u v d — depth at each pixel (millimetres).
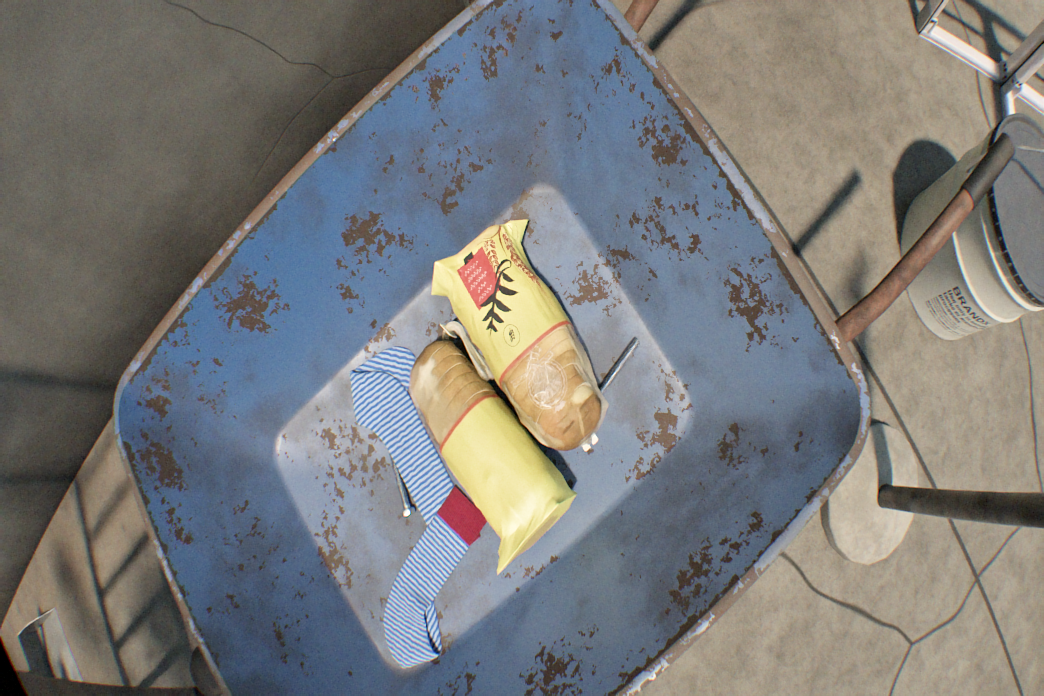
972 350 1121
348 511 796
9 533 966
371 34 1152
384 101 654
